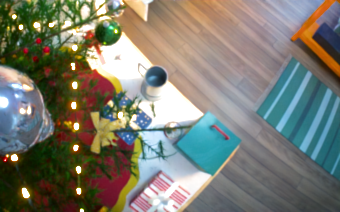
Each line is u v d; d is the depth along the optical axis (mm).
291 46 1786
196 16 1795
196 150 718
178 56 1517
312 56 1756
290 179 1026
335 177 1024
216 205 883
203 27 1735
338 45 1577
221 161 701
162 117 951
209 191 941
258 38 1774
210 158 704
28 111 83
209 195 924
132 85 1026
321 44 1641
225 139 765
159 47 1533
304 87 1525
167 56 1499
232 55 1613
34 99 92
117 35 408
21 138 74
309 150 1174
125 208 620
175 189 662
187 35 1653
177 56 1516
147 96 953
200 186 754
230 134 783
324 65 1712
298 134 1253
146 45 1520
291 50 1757
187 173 788
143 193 626
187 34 1659
